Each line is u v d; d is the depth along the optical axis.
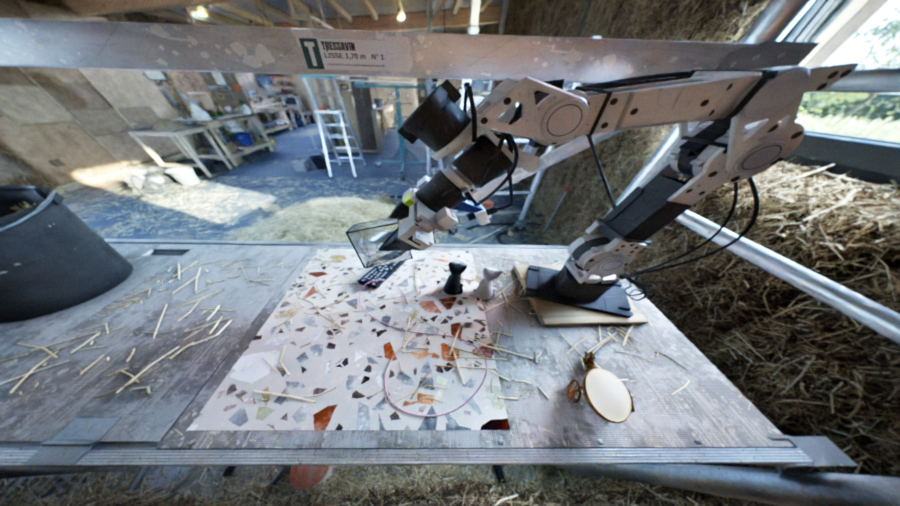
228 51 0.349
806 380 0.611
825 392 0.566
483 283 0.502
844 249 0.541
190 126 3.381
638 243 0.375
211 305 0.497
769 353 0.693
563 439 0.320
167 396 0.352
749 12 0.921
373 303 0.512
